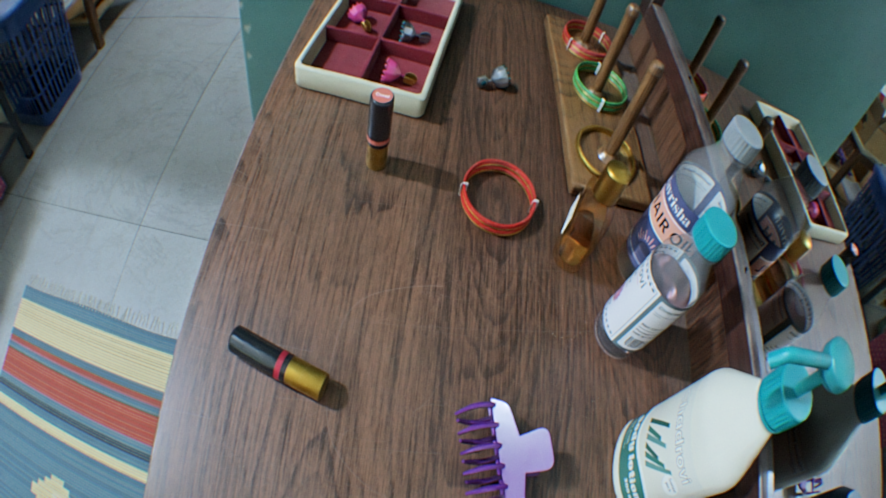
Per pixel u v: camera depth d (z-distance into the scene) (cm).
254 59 73.6
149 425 90.5
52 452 79.2
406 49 46.6
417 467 30.2
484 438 31.3
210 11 161.0
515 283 38.1
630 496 28.9
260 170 39.1
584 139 45.4
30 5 88.6
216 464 27.6
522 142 45.6
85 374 91.3
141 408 91.8
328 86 43.4
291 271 35.3
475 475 30.6
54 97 125.0
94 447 83.9
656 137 49.5
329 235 37.3
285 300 34.2
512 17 56.4
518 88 49.5
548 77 51.5
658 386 35.8
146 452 87.4
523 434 29.4
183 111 134.6
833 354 14.5
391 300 35.7
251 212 37.1
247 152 39.8
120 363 95.3
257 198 37.8
